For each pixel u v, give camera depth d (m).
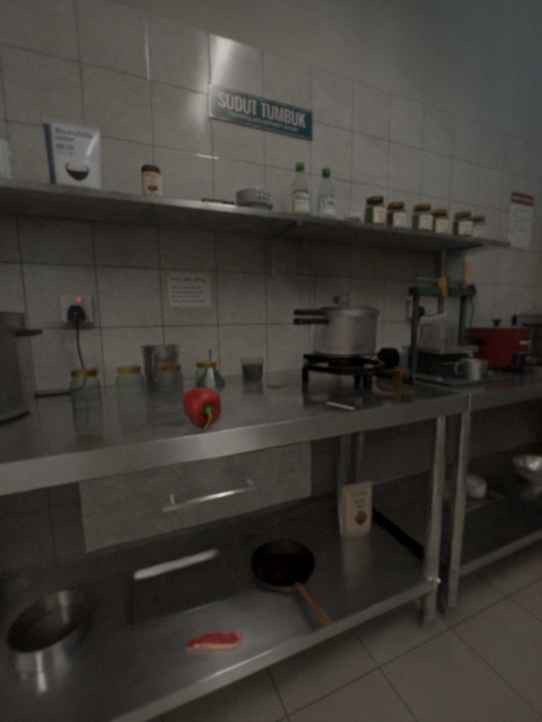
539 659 0.964
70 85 0.973
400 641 1.029
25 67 0.927
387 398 0.906
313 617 0.900
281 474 0.733
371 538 1.221
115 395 0.977
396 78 1.418
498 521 1.309
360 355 1.041
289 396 0.941
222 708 0.855
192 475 0.651
